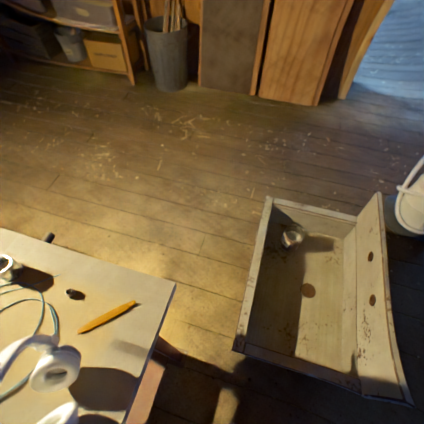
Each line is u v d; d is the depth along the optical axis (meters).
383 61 3.032
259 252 1.327
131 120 2.390
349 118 2.416
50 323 0.545
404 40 3.272
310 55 2.238
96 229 1.727
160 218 1.778
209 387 1.232
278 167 2.054
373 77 2.841
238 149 2.174
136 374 0.495
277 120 2.393
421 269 1.571
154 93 2.639
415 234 1.682
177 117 2.417
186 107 2.506
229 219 1.774
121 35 2.342
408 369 1.286
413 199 1.597
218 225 1.746
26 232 1.713
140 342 0.528
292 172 2.023
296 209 1.489
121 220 1.768
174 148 2.181
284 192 1.911
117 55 2.531
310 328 1.291
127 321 0.551
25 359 0.510
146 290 0.588
